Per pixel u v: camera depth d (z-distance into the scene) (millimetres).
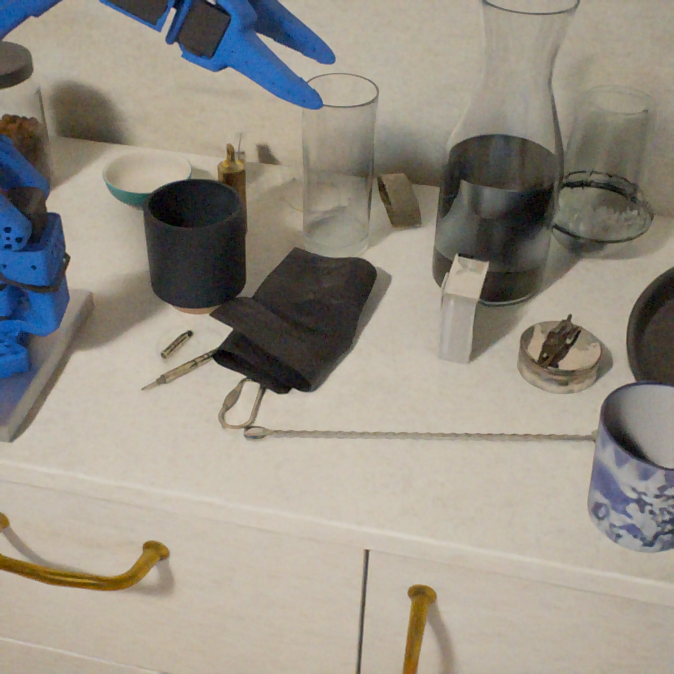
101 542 752
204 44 585
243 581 744
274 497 679
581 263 903
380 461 707
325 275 839
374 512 671
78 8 990
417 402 755
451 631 727
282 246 912
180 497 680
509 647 724
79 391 756
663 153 952
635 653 697
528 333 786
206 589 760
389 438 722
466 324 762
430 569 689
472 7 906
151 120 1052
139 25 987
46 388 757
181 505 685
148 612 797
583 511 676
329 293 822
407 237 929
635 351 775
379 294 860
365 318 833
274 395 757
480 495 685
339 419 739
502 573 657
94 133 1077
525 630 708
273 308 825
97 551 760
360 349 802
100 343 800
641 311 816
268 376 763
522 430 735
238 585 748
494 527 663
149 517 721
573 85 930
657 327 827
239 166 879
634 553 649
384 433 722
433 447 719
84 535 751
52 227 712
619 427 667
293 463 704
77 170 1009
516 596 687
